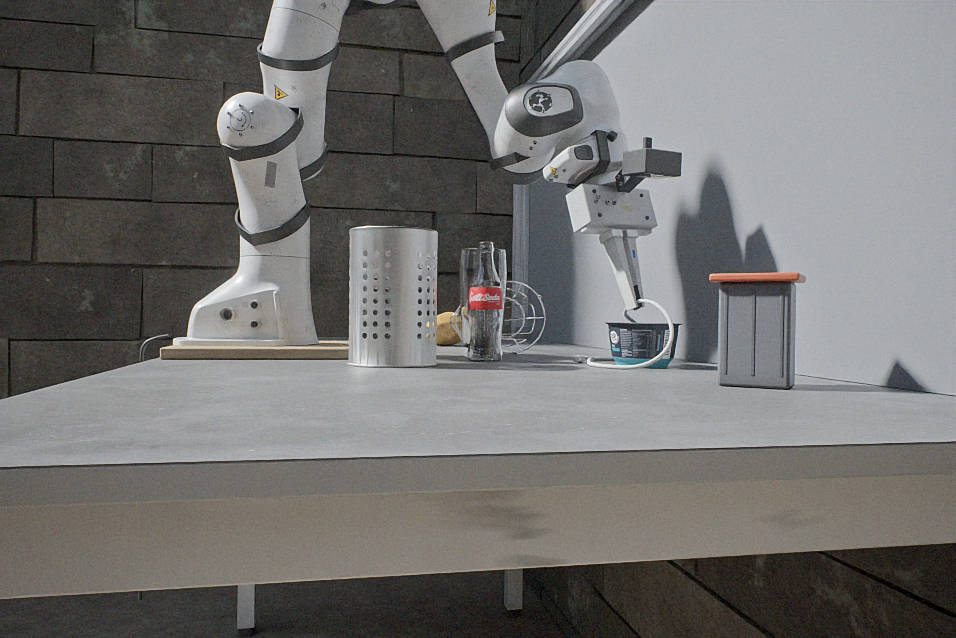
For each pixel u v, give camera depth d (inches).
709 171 43.40
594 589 70.50
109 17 88.41
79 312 88.16
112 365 88.93
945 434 17.53
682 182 46.73
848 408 22.35
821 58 33.54
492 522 14.88
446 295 97.07
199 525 13.76
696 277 44.83
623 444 15.65
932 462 16.46
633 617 61.20
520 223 82.65
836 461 15.97
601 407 21.88
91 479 13.01
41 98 87.02
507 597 82.55
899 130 28.88
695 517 15.76
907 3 28.54
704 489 15.79
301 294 46.05
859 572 35.41
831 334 32.69
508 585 82.45
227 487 13.47
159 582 13.64
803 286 34.66
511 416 19.72
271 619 81.44
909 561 32.36
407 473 14.12
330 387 26.73
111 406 20.78
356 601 86.79
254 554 13.96
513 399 23.66
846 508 16.49
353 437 16.12
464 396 24.34
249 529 13.94
